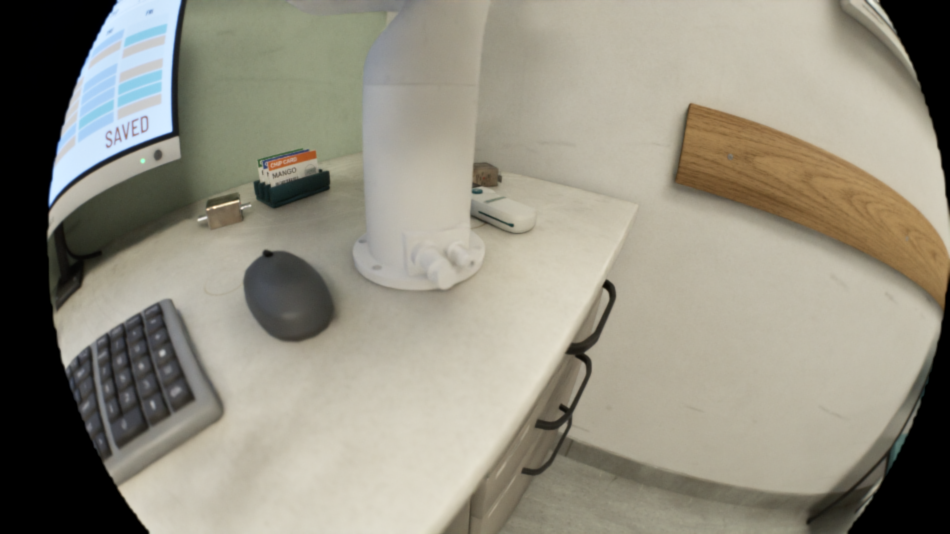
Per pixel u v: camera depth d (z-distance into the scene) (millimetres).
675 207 522
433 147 241
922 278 221
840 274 382
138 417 85
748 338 516
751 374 530
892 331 307
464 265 259
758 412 538
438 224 270
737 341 530
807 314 438
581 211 475
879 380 334
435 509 119
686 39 413
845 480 387
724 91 415
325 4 196
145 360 120
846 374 398
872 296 341
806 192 376
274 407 151
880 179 286
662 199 529
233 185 484
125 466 53
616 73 492
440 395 182
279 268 214
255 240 321
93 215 220
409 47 205
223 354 174
